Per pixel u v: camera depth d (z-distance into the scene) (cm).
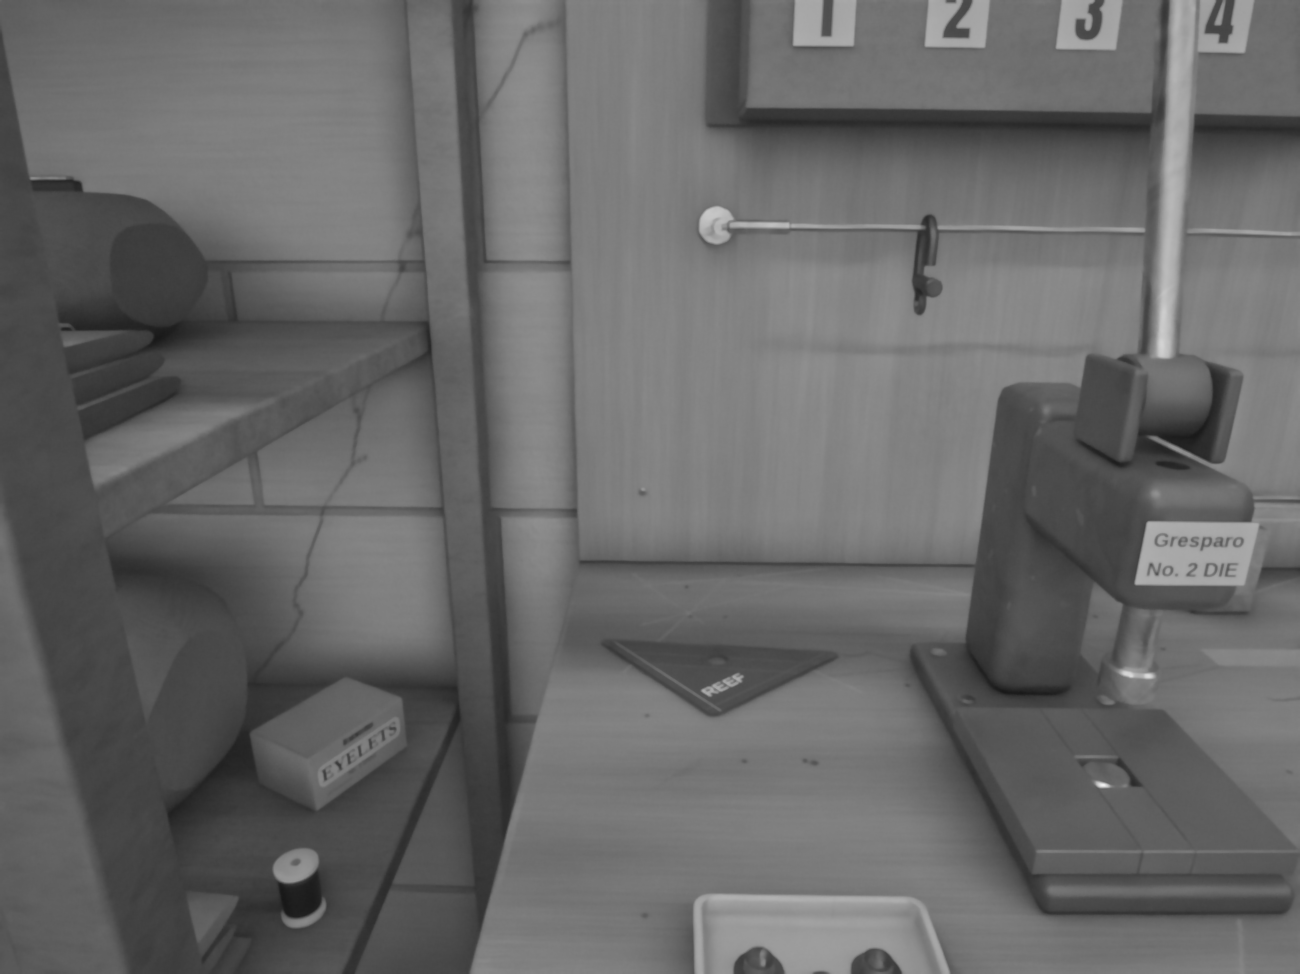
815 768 49.0
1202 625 66.0
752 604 69.5
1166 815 40.7
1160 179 38.5
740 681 57.6
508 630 82.4
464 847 91.0
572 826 44.3
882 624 66.2
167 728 60.8
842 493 75.0
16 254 20.6
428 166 64.5
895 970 35.1
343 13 65.5
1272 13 54.2
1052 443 45.4
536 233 70.6
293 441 76.8
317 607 82.1
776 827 44.3
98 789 23.9
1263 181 65.9
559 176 69.1
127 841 25.2
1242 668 59.7
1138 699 41.1
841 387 71.9
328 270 71.8
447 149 64.1
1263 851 38.3
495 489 77.8
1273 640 63.7
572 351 73.6
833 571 76.0
